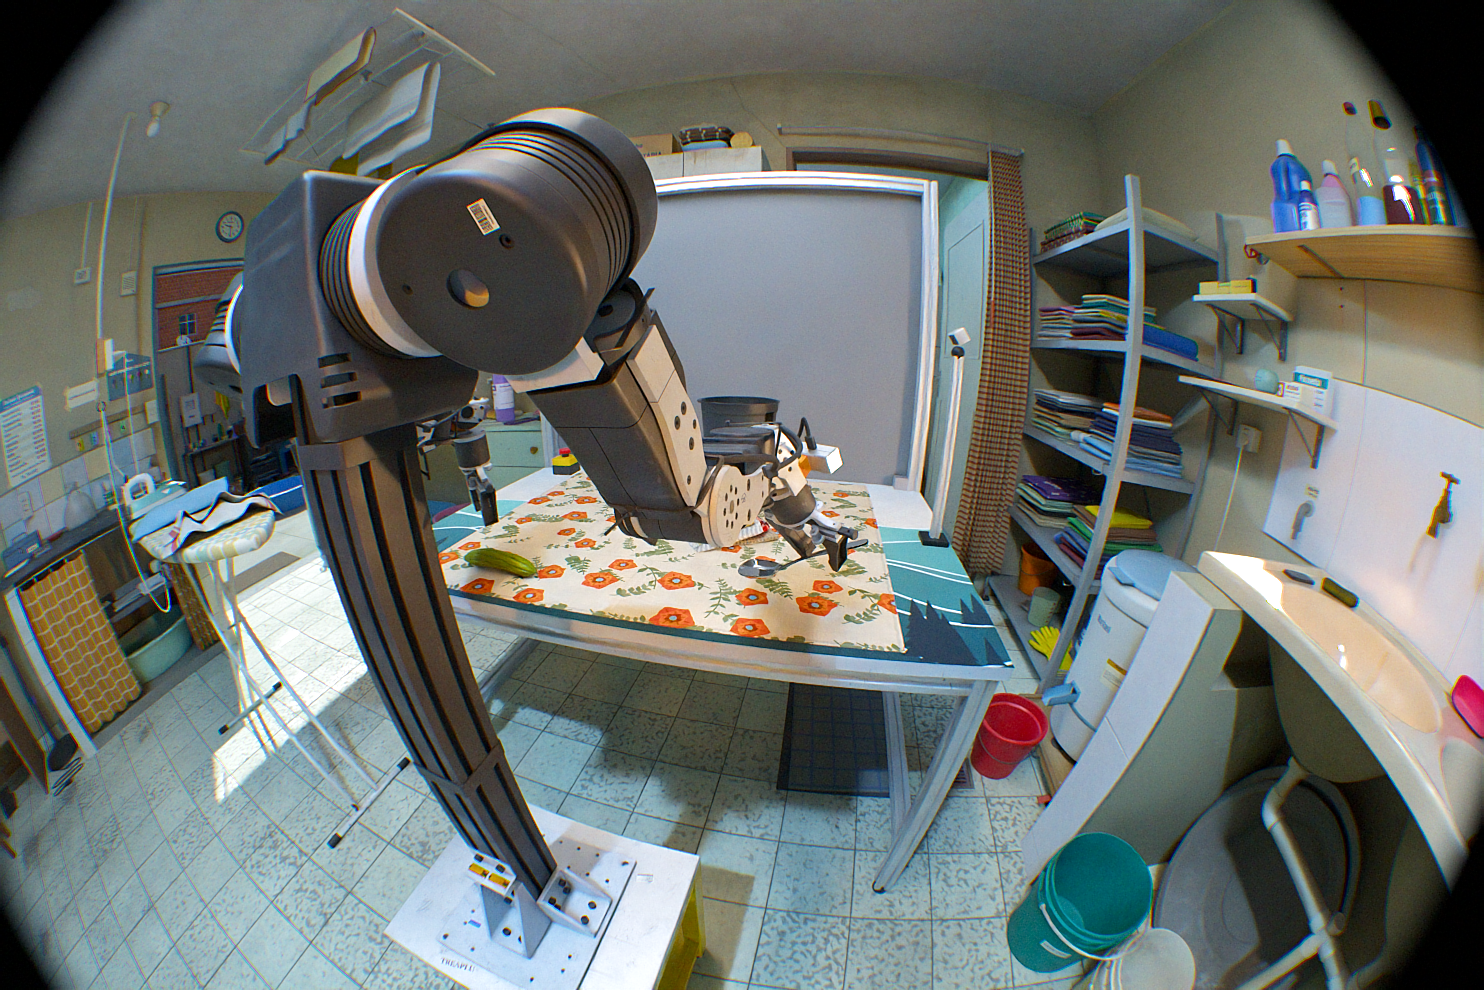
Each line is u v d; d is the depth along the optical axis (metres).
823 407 1.303
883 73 1.294
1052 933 0.522
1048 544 1.467
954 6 0.727
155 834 0.475
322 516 0.233
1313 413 0.401
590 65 1.285
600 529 1.005
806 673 0.639
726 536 0.329
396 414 0.204
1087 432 1.475
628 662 1.711
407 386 0.201
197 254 1.090
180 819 0.588
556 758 1.250
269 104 0.681
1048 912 0.551
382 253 0.128
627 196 0.155
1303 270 0.350
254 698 1.206
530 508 1.137
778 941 0.755
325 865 0.726
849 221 1.074
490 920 0.393
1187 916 0.463
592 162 0.138
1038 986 0.519
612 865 0.528
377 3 0.487
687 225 1.169
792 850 0.987
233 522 0.659
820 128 1.492
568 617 0.678
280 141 0.793
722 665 0.658
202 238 1.077
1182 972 0.296
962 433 2.292
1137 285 0.813
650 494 0.275
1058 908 0.529
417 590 0.275
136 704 0.830
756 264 1.180
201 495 0.738
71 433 0.588
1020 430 1.741
